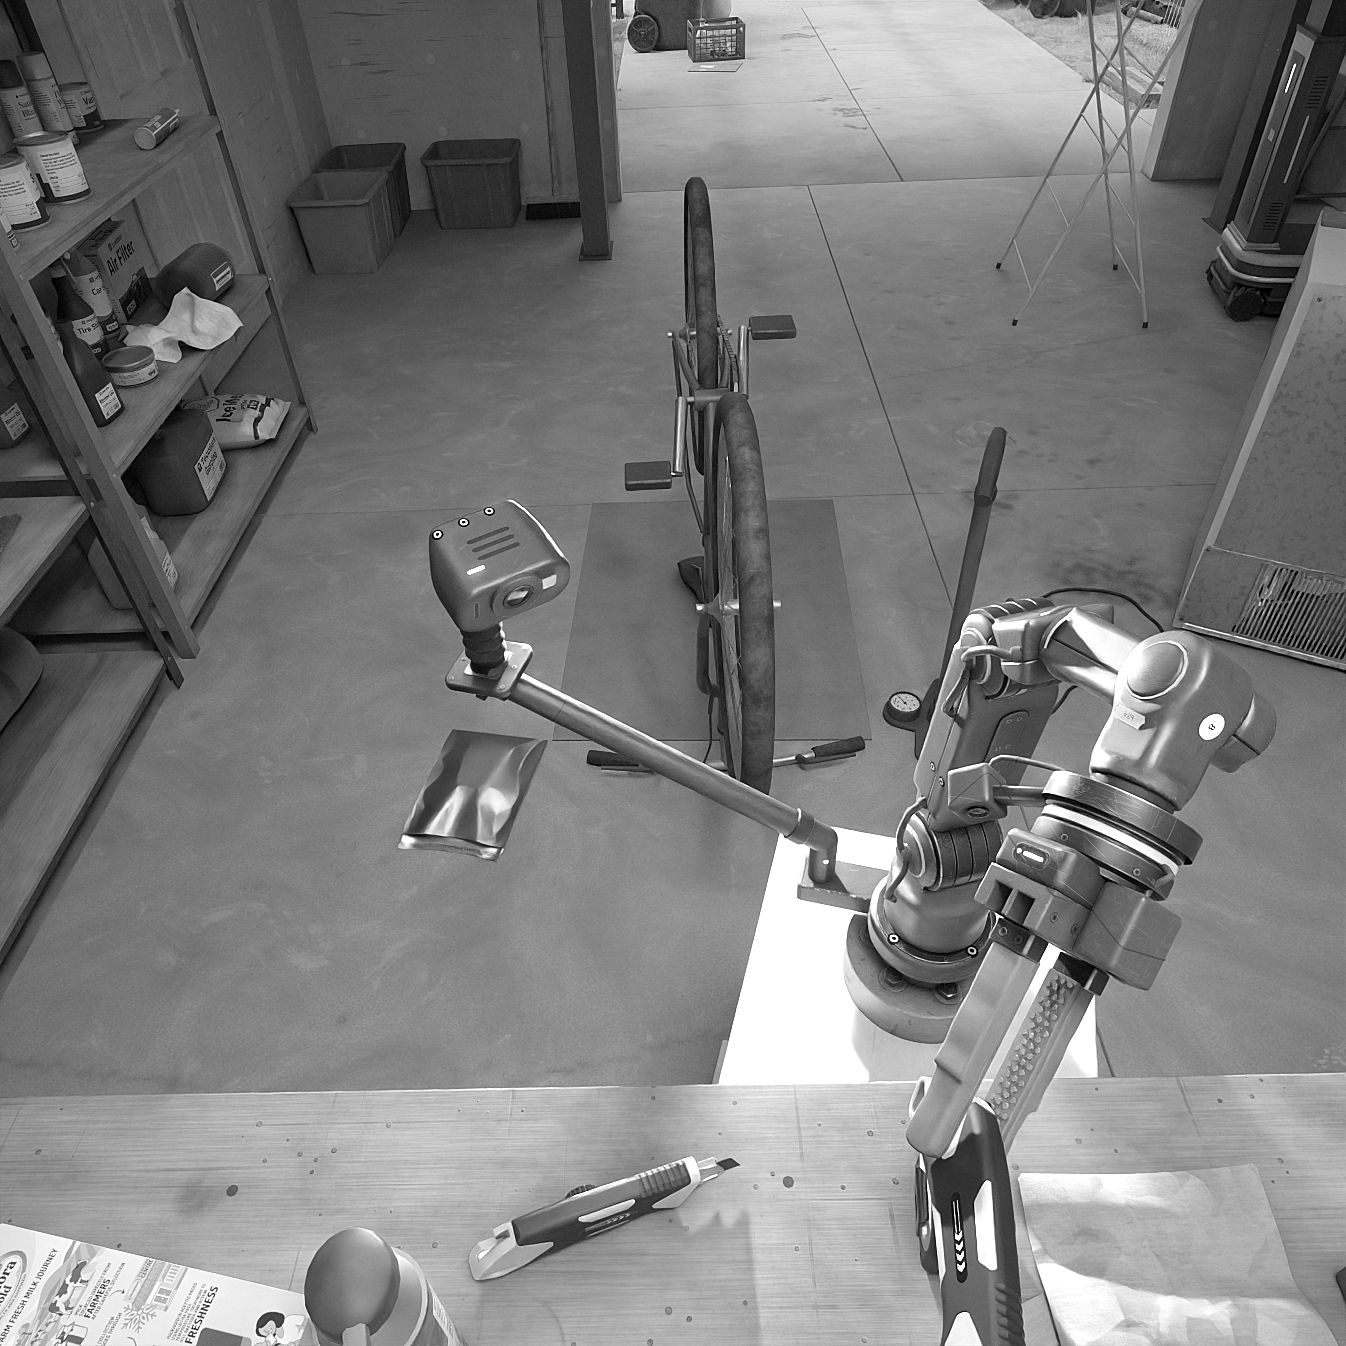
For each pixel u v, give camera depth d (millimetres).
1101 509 2865
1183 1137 682
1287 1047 1659
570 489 3054
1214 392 3362
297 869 2011
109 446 2254
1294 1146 675
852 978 936
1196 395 3351
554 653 2481
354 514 2994
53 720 2219
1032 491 2949
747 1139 692
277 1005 1787
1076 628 578
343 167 4955
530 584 695
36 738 2178
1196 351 3597
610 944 1855
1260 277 3640
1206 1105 697
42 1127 717
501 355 3792
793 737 2229
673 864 1986
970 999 448
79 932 1918
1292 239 3700
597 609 2600
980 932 871
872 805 2080
